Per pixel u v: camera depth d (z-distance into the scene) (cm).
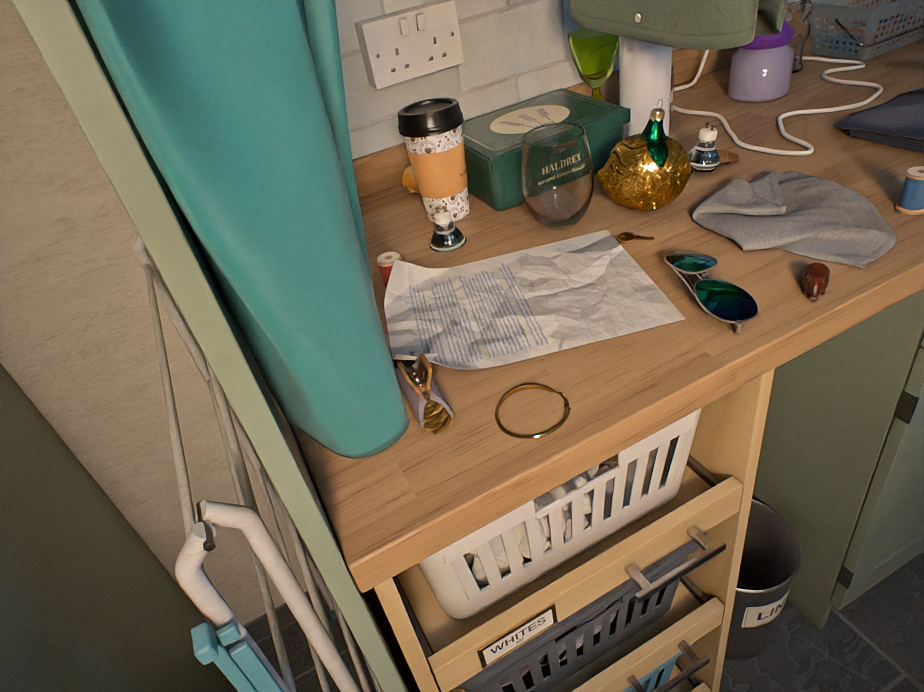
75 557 85.2
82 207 84.3
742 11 62.3
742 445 74.1
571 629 85.1
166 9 23.0
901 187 75.1
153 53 21.8
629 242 75.5
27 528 76.2
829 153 85.2
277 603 139.0
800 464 109.3
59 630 73.4
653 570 81.8
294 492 40.3
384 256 73.6
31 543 75.6
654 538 73.0
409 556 48.2
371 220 92.7
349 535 47.9
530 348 62.2
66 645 73.5
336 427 38.1
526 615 68.1
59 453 94.9
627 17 76.8
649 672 98.4
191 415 106.7
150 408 102.7
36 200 81.6
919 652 118.3
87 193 83.8
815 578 118.4
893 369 85.4
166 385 62.7
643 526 78.6
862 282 62.1
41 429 92.4
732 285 61.8
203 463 112.5
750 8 61.9
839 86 103.6
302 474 40.8
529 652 76.5
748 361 56.9
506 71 102.5
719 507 76.8
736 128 97.2
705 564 94.0
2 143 77.2
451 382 60.2
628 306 65.2
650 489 75.6
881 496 96.8
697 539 74.3
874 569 114.6
